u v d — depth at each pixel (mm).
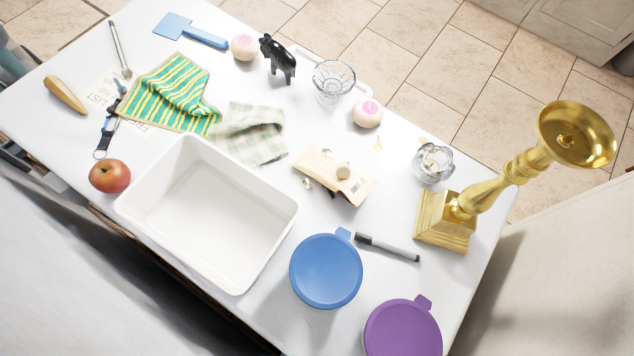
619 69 2087
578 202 654
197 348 582
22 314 278
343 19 2096
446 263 661
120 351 349
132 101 748
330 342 587
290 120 765
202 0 895
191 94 749
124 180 629
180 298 968
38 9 1928
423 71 1978
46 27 1880
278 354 1302
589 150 386
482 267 665
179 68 795
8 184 722
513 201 731
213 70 805
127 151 702
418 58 2016
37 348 249
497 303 701
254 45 796
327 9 2120
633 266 448
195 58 815
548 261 627
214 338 776
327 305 532
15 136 696
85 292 437
